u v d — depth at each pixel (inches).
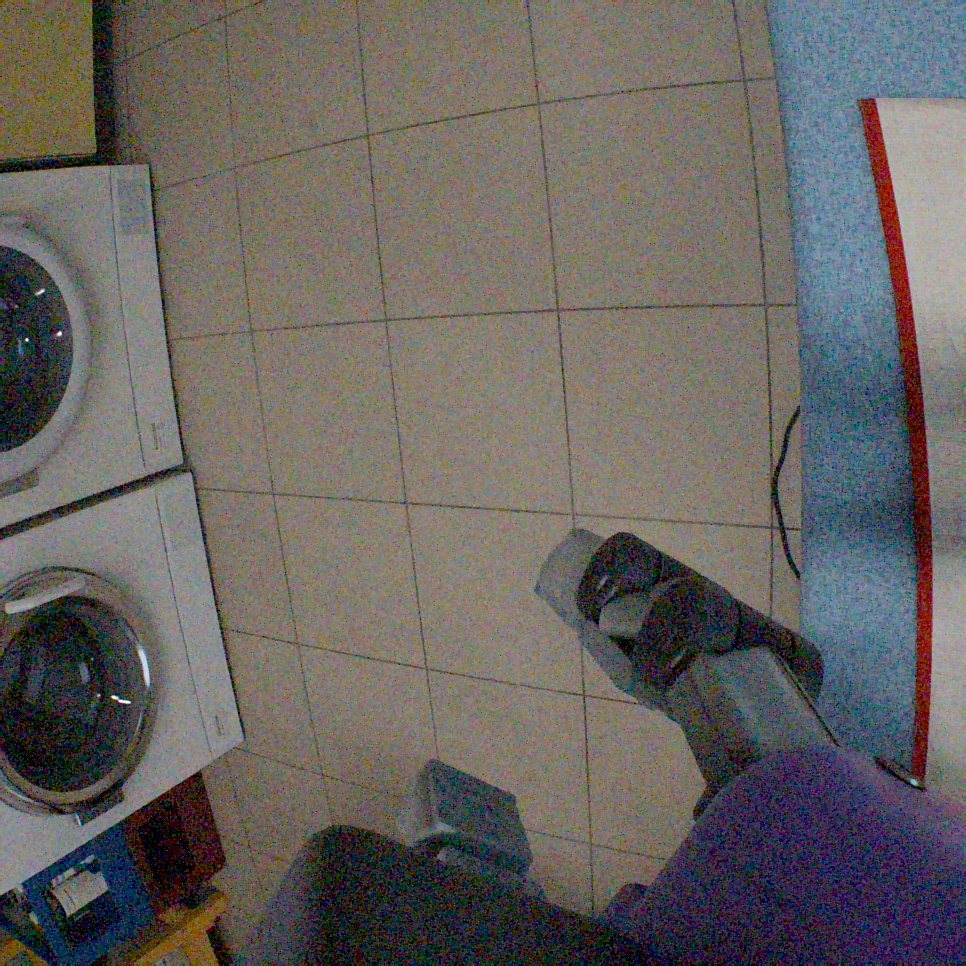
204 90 59.29
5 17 51.21
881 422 11.09
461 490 57.22
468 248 52.35
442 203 52.37
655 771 55.50
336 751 70.07
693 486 49.35
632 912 2.10
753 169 42.80
